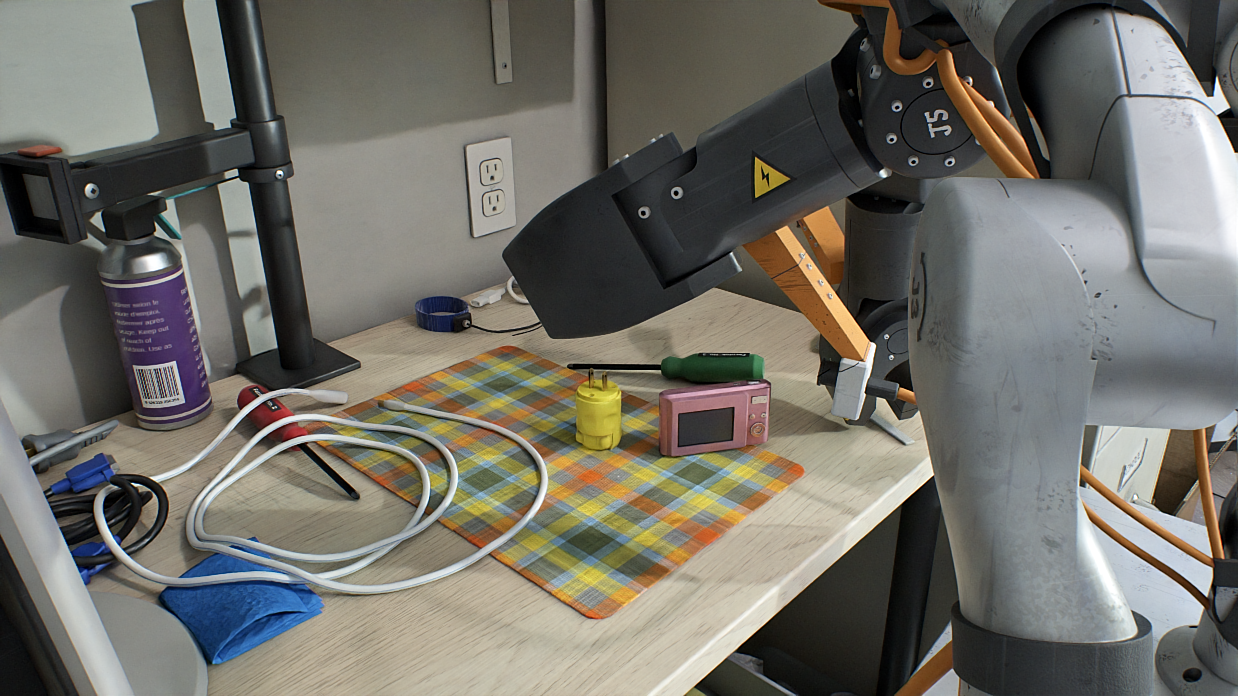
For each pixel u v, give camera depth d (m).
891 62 0.392
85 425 0.867
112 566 0.658
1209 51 0.543
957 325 0.222
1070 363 0.219
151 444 0.815
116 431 0.837
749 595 0.624
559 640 0.586
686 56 1.116
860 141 0.448
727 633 0.594
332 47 0.945
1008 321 0.218
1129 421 0.236
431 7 1.017
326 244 1.002
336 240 1.010
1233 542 0.636
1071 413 0.223
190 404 0.838
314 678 0.558
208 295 0.920
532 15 1.124
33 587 0.280
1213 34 0.540
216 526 0.701
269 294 0.905
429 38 1.026
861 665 1.230
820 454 0.789
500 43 1.094
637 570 0.646
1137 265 0.216
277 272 0.890
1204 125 0.225
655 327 1.043
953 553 0.253
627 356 0.973
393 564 0.658
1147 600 0.772
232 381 0.927
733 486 0.742
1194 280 0.213
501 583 0.637
